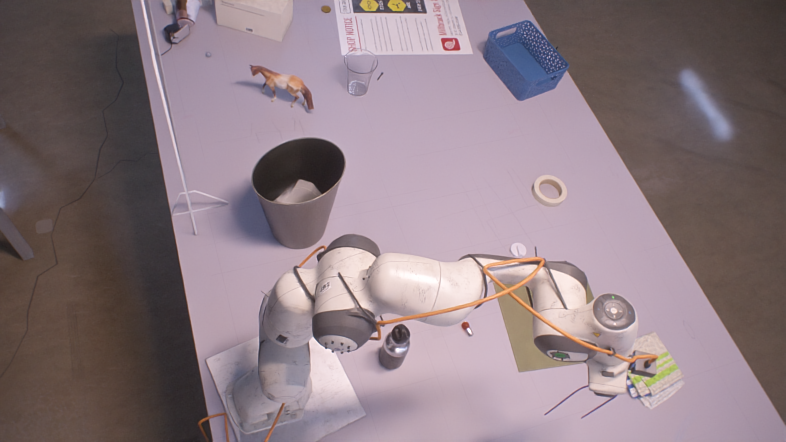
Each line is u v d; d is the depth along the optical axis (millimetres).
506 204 2091
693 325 1942
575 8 4082
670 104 3729
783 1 4409
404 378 1740
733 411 1811
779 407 2809
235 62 2268
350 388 1697
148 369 2549
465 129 2240
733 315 3027
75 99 3204
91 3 3566
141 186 2988
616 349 1096
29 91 3194
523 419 1722
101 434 2401
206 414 2487
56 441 2369
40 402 2433
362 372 1734
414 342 1799
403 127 2209
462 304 1063
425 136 2200
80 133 3100
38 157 3000
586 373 1815
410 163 2130
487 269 1120
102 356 2553
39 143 3041
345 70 2315
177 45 2276
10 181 2914
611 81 3768
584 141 2281
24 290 2655
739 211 3369
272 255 1886
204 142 2069
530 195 2123
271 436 1607
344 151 2122
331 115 2196
